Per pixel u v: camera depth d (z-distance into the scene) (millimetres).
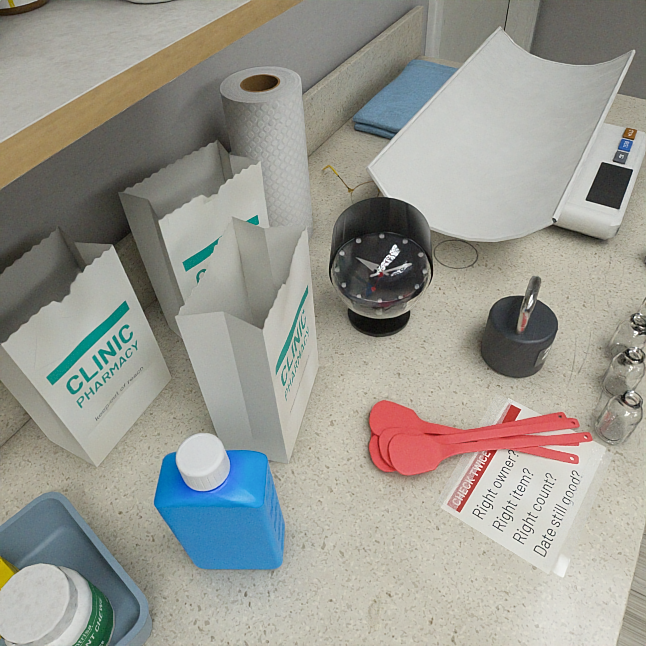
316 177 881
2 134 271
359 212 573
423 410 580
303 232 476
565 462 529
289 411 519
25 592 390
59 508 492
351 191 788
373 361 627
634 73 2079
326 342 650
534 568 466
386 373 614
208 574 479
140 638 426
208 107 703
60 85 306
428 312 672
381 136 955
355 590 463
